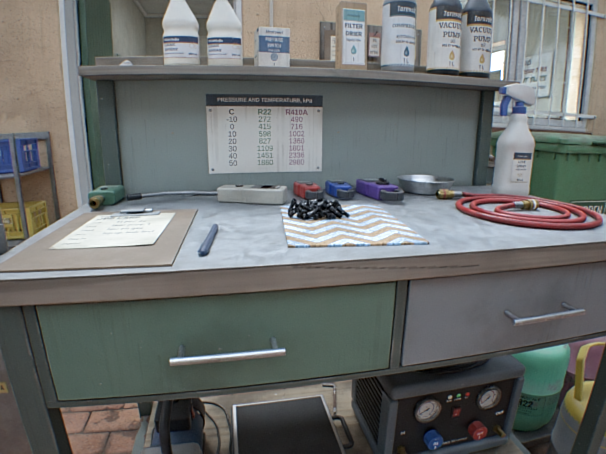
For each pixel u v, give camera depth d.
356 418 1.103
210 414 1.113
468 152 1.125
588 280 0.611
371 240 0.564
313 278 0.490
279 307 0.508
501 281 0.571
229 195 0.840
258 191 0.822
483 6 0.938
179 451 0.774
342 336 0.539
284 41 0.875
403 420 0.871
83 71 0.781
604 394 0.718
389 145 1.071
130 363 0.487
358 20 0.890
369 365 0.562
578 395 0.938
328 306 0.522
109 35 2.876
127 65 0.797
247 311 0.500
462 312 0.571
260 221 0.685
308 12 2.184
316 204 0.736
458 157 1.122
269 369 0.530
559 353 1.138
